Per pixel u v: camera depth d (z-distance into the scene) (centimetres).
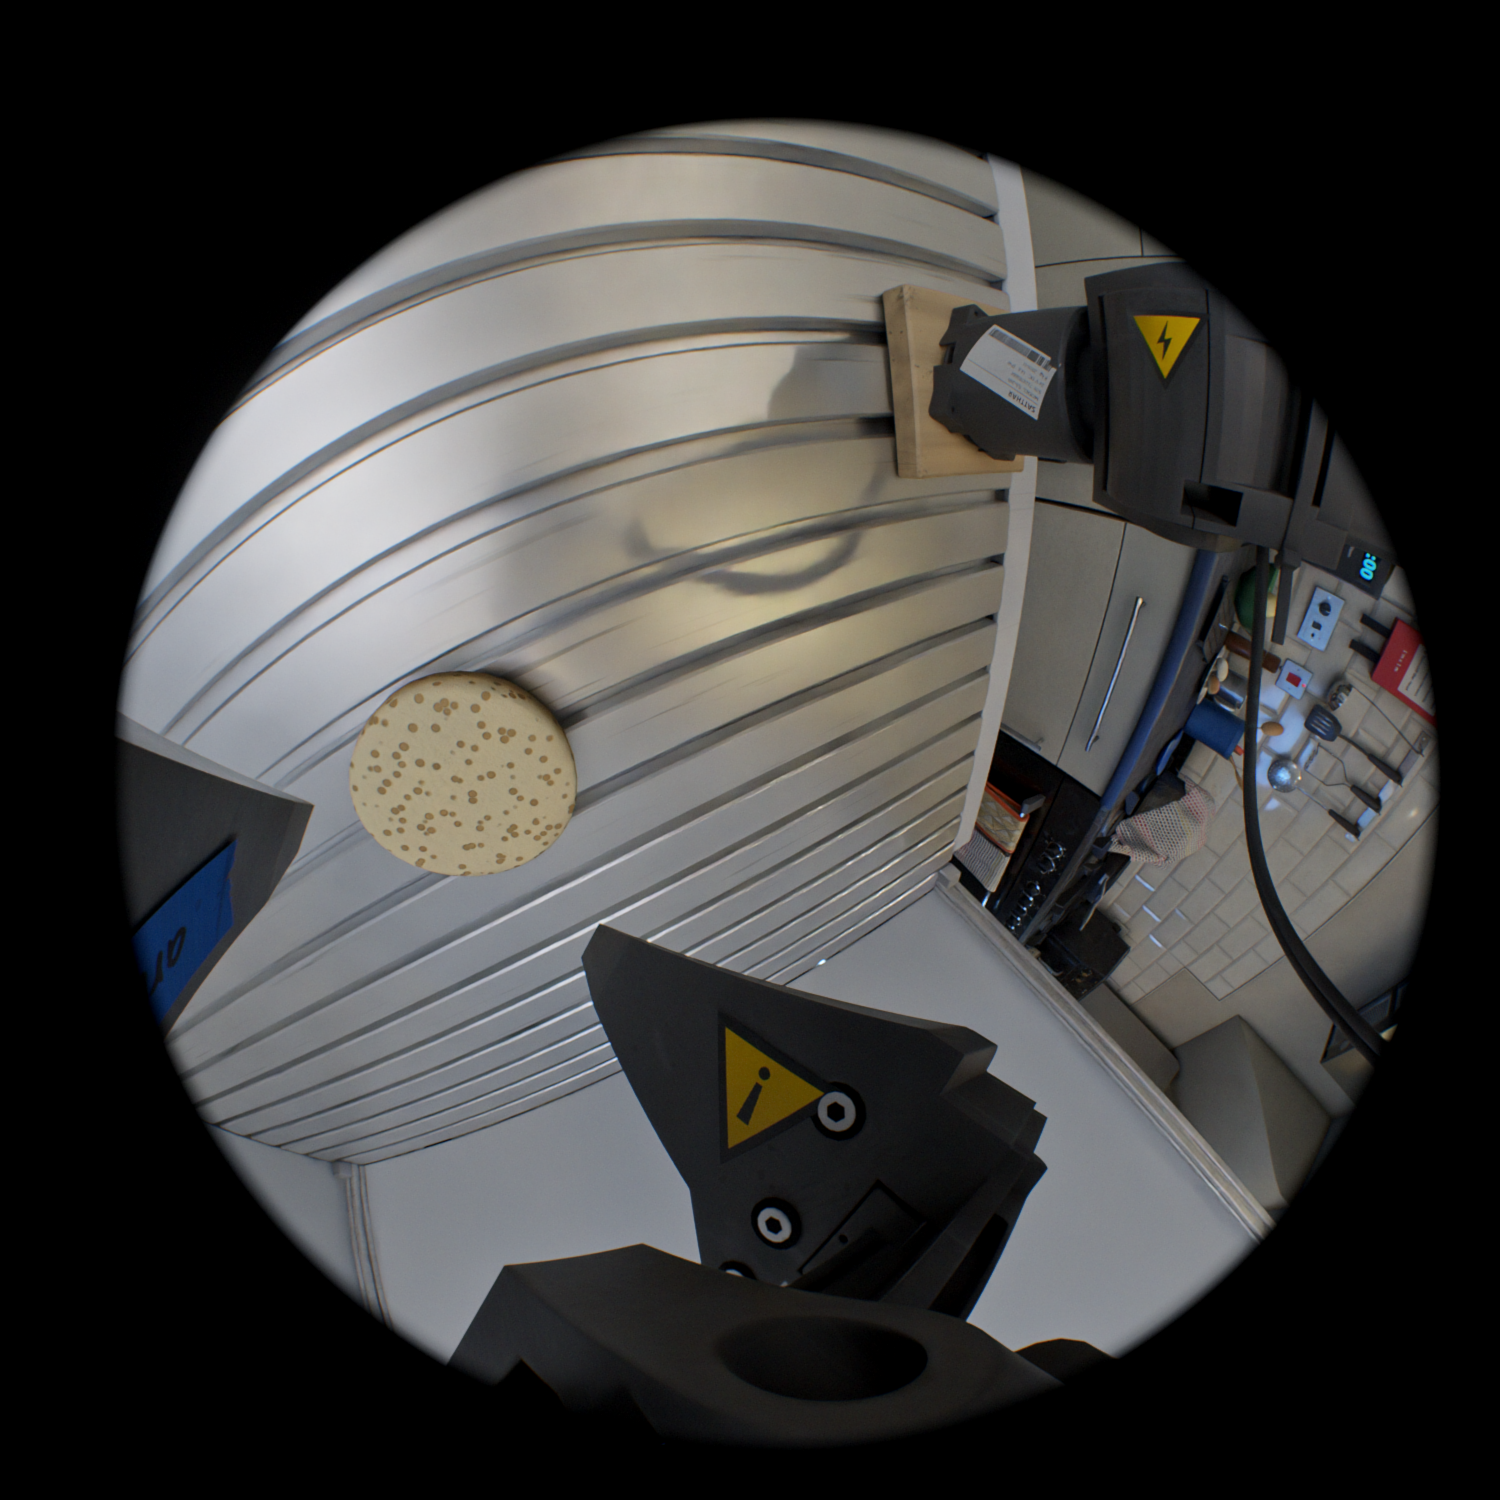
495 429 8.7
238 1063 12.4
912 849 37.1
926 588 20.5
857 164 6.0
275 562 6.8
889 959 41.1
